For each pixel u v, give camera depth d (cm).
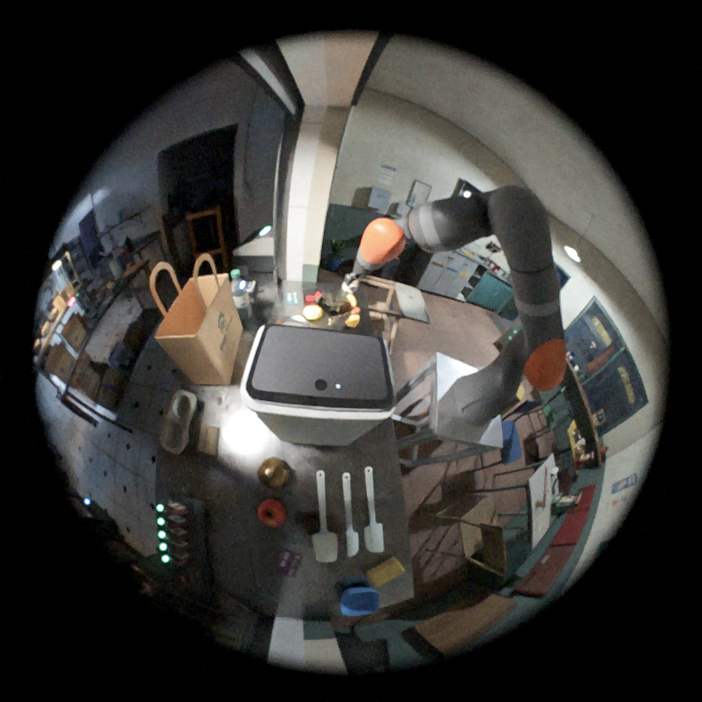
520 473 128.6
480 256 275.1
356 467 41.4
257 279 82.4
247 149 88.1
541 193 104.2
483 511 70.2
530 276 20.5
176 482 25.7
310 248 69.5
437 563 70.0
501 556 26.9
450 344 231.4
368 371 24.8
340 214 217.8
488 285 285.8
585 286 114.7
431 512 103.2
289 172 43.5
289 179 46.0
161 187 72.6
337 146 34.9
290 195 48.8
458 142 105.4
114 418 51.7
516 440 108.7
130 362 84.4
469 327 274.8
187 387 43.5
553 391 196.4
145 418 84.6
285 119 22.3
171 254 157.8
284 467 34.9
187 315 40.2
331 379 22.8
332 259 251.9
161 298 119.8
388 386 24.1
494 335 289.4
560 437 156.9
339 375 23.4
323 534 27.7
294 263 74.4
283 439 37.2
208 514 24.6
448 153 125.9
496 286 286.6
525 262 18.9
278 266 78.8
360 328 71.3
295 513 30.8
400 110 78.8
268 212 162.9
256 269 84.6
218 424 41.0
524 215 13.4
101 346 83.5
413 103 64.8
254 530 25.0
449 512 103.1
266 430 41.8
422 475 123.6
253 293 73.2
